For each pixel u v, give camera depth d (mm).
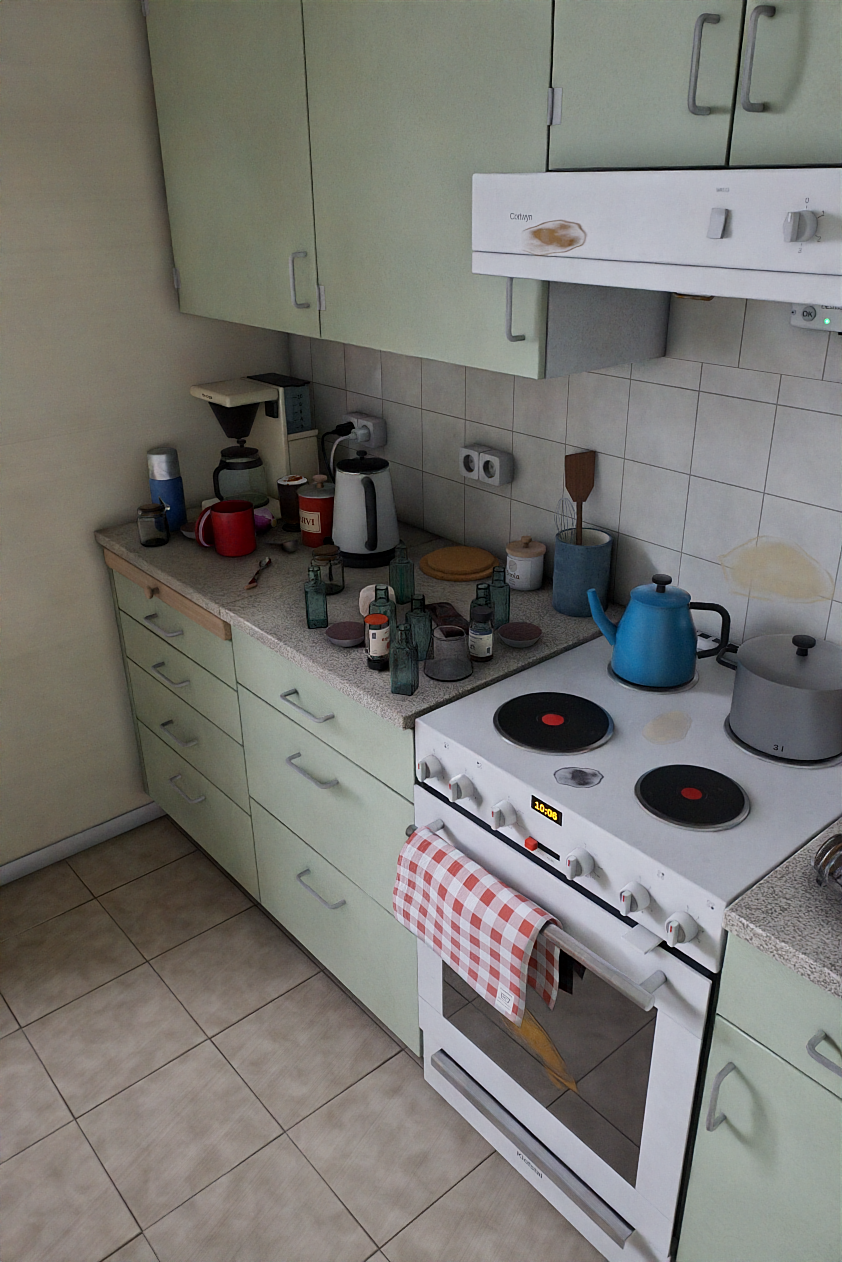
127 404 2362
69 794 2605
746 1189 1288
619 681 1668
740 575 1714
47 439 2262
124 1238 1699
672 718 1560
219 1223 1721
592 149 1317
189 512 2530
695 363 1660
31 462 2255
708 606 1621
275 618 1915
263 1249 1679
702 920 1203
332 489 2248
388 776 1691
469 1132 1880
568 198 1187
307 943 2179
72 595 2427
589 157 1325
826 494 1546
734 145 1164
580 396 1876
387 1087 1975
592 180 1153
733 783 1380
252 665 1980
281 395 2333
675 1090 1328
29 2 1956
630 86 1246
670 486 1775
